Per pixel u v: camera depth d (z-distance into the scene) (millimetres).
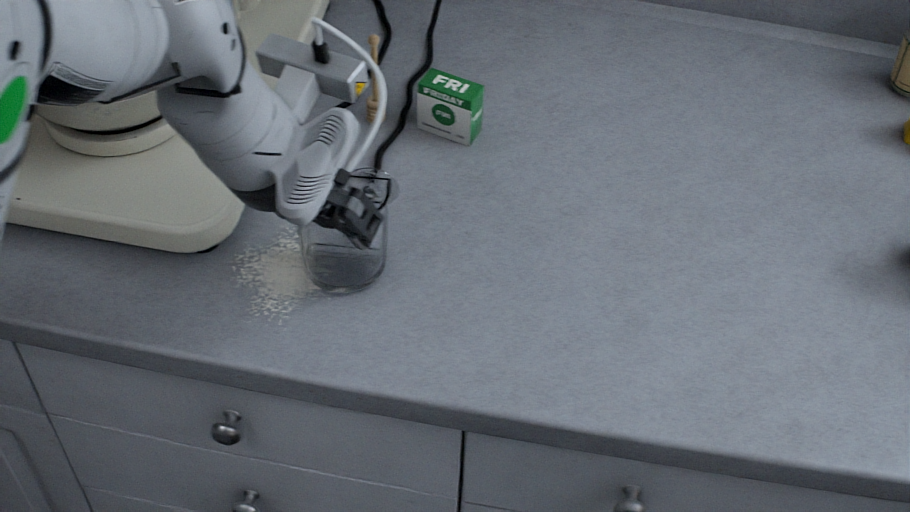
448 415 974
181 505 1268
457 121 1161
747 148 1193
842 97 1258
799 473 940
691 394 978
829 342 1020
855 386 987
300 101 854
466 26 1318
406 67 1264
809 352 1012
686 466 963
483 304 1039
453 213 1115
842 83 1275
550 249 1087
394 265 1067
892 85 1266
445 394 971
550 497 1089
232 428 1065
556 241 1094
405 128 1196
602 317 1033
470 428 982
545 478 1064
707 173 1164
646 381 986
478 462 1066
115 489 1275
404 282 1054
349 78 845
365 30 1308
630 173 1160
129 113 1017
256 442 1122
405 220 1106
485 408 963
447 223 1105
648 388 981
